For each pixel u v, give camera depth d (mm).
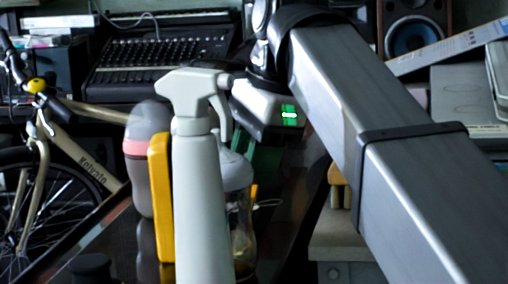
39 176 2791
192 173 849
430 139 673
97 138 3237
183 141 846
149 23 3249
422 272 587
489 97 1528
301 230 1123
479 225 579
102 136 3234
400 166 640
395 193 619
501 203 601
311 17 881
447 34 2963
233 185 919
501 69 1522
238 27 3229
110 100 2996
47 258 1474
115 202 1775
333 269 1016
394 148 662
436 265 562
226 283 880
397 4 2969
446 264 549
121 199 1794
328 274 1018
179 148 850
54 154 2831
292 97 981
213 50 3096
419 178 626
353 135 721
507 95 1328
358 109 732
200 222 858
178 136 855
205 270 868
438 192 611
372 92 759
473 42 1895
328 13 883
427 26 2973
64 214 3317
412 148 662
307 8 904
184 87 841
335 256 1005
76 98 3051
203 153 847
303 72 844
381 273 1013
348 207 1126
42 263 1455
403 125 710
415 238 592
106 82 3006
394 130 681
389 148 662
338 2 3049
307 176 1327
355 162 689
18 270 3311
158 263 1021
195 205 855
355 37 858
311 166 1378
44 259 1464
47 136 2779
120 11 3437
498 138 1264
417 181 623
